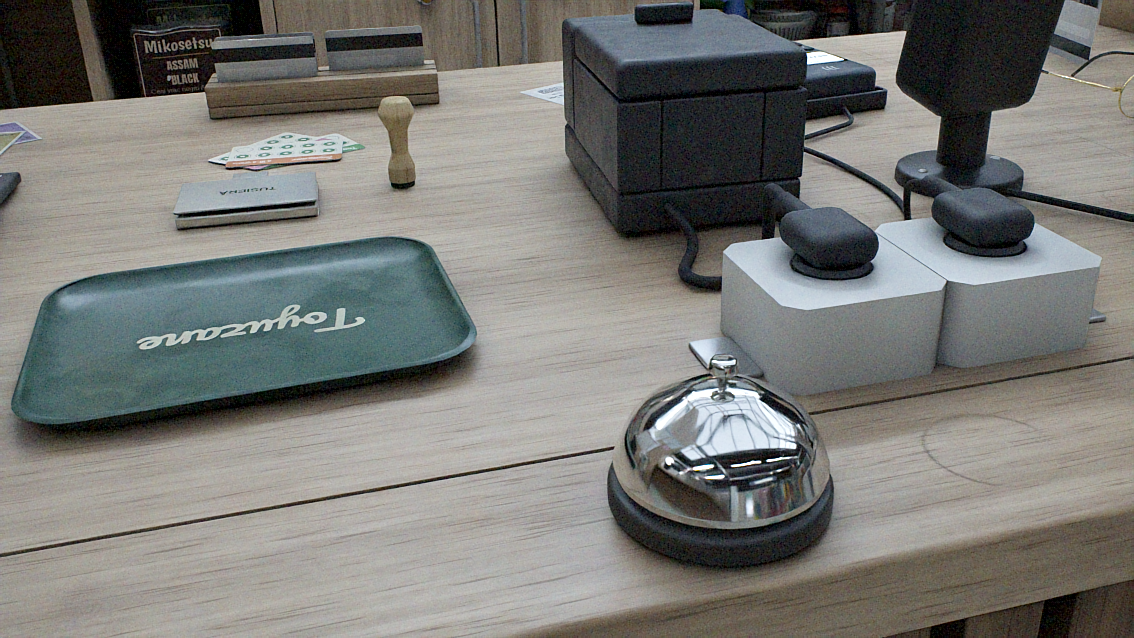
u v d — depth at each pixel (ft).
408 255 2.081
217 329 1.822
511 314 1.878
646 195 2.143
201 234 2.271
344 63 3.217
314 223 2.312
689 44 2.143
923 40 2.276
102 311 1.902
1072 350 1.705
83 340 1.800
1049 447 1.458
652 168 2.119
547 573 1.248
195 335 1.806
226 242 2.225
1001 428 1.504
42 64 8.482
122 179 2.623
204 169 2.679
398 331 1.800
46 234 2.295
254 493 1.409
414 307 1.883
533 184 2.508
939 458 1.441
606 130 2.166
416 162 2.685
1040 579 1.342
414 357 1.714
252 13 8.744
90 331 1.830
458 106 3.167
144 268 2.007
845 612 1.273
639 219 2.159
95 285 1.974
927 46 2.268
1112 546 1.354
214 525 1.348
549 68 3.581
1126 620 1.448
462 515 1.354
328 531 1.331
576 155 2.506
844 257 1.615
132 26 6.908
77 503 1.399
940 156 2.413
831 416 1.544
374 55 3.220
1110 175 2.459
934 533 1.296
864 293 1.577
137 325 1.847
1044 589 1.352
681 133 2.101
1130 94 3.091
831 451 1.463
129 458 1.493
